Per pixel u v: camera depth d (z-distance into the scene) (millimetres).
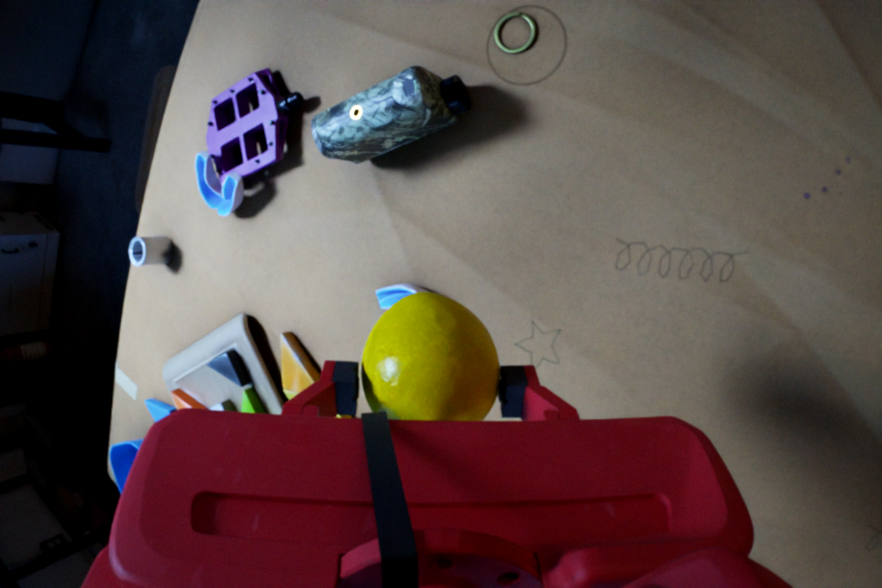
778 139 339
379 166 467
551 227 410
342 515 142
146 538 121
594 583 116
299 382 500
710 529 133
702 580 65
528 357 425
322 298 501
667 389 383
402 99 370
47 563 1398
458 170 437
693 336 373
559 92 400
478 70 424
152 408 608
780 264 345
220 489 141
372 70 463
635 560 120
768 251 348
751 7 337
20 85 1970
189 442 156
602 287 398
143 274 617
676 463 165
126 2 1976
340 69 477
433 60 439
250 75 491
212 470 147
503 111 418
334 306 496
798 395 344
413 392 203
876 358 320
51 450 1953
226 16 534
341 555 129
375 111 381
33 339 2494
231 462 151
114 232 2063
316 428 170
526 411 218
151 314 616
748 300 356
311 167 496
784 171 339
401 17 448
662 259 379
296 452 159
